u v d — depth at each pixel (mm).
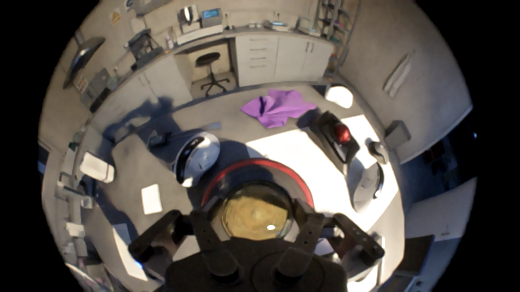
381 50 676
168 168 220
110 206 152
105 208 141
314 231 54
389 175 216
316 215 77
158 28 530
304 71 1464
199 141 178
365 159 236
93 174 99
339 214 72
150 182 204
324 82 1775
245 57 1110
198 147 177
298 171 224
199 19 596
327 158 236
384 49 599
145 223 163
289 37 920
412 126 736
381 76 1029
